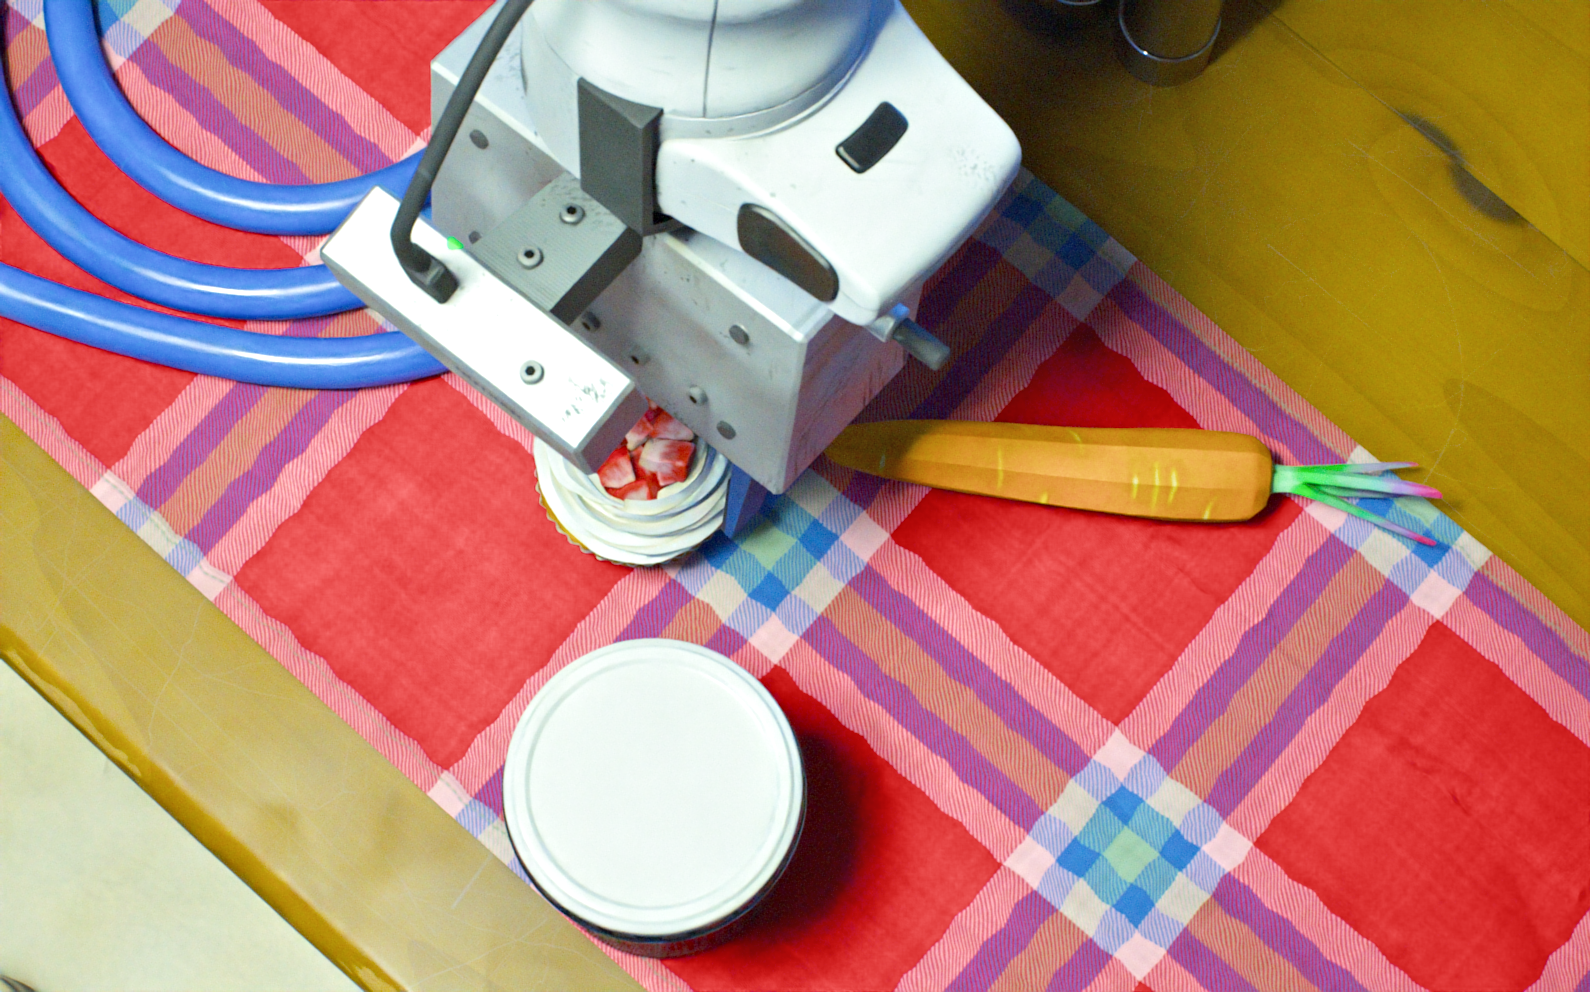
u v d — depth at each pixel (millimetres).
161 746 1136
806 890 1122
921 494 1152
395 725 1136
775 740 1032
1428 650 1138
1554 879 1120
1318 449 1155
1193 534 1148
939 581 1145
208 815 1132
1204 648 1139
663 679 1038
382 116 1184
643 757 1033
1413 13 1192
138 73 1189
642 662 1039
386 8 1193
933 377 1160
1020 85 1186
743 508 1100
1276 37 1190
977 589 1144
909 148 912
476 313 931
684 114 888
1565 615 1140
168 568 1150
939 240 909
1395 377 1161
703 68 876
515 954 1119
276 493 1154
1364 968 1114
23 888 1437
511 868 1124
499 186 1001
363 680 1139
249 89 1187
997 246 1172
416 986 1117
